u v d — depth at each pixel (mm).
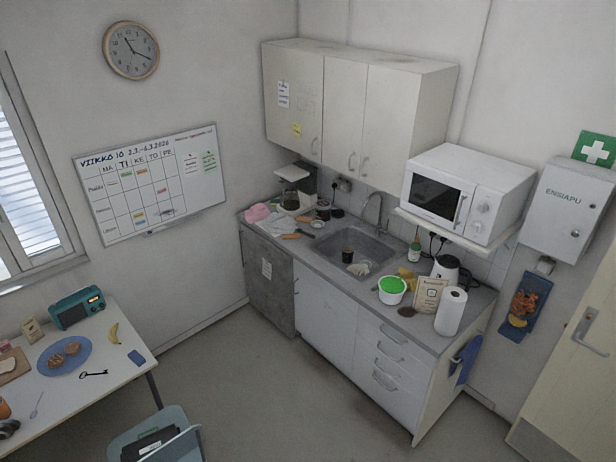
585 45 1456
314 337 2710
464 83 1846
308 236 2559
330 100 2097
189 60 2114
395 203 2452
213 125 2366
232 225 2829
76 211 2035
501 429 2405
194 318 2956
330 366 2779
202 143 2365
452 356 1994
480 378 2482
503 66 1692
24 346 2012
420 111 1756
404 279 2200
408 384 2107
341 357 2536
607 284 1576
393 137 1879
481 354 2401
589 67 1472
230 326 3083
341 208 2863
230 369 2750
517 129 1748
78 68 1779
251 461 2235
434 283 1895
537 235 1724
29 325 1979
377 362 2248
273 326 3087
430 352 1819
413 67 1758
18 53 1613
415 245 2275
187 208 2485
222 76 2287
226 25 2175
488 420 2453
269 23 2355
